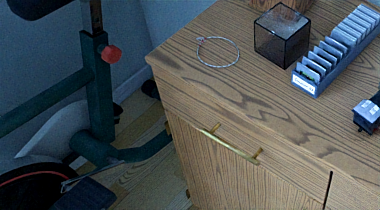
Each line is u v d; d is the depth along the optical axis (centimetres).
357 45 88.8
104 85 114.5
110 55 105.2
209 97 81.6
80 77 107.6
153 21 161.5
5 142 135.4
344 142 78.9
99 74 111.2
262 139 83.2
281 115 80.5
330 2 101.0
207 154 101.8
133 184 152.8
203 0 137.9
